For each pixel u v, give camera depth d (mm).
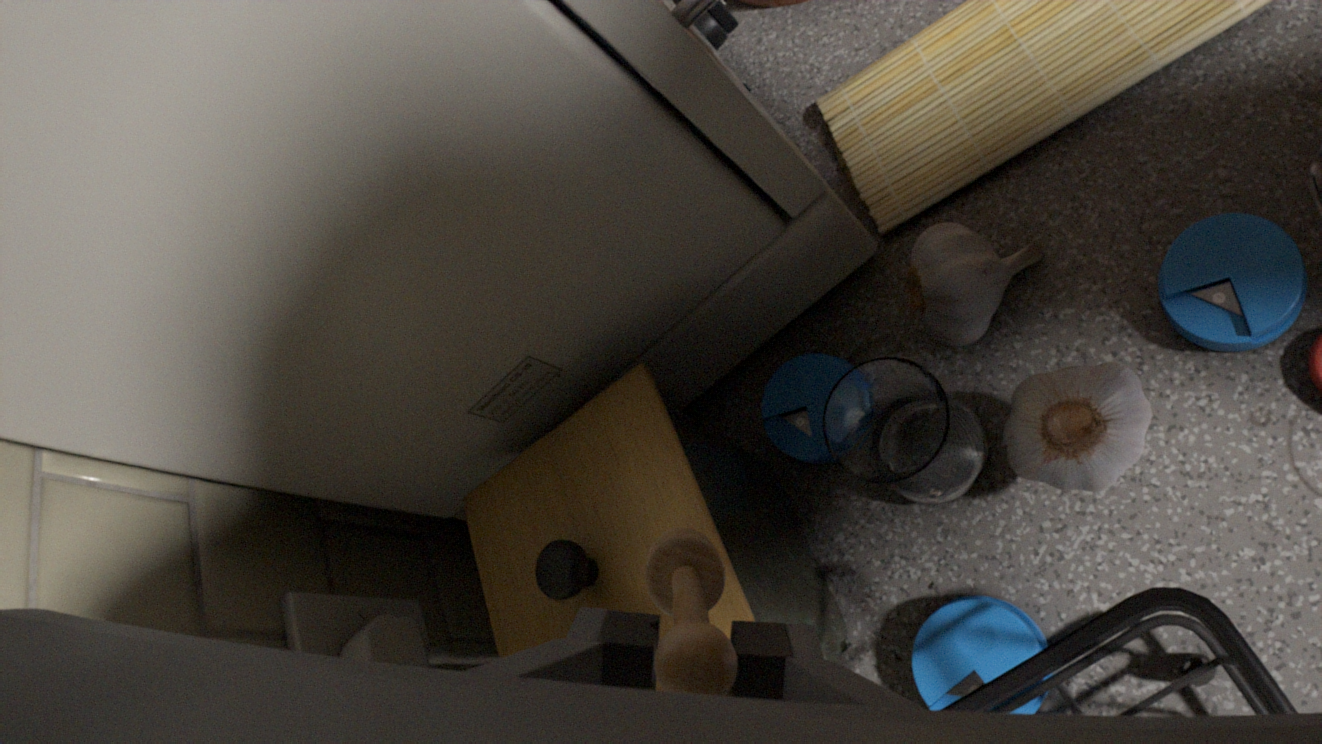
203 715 74
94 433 309
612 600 342
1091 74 402
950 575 384
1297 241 330
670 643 110
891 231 457
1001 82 433
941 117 450
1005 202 421
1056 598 353
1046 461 310
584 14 261
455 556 517
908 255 447
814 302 456
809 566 410
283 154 253
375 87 249
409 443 403
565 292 362
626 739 77
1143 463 347
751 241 388
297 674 85
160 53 212
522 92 273
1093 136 401
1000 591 368
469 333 357
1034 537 366
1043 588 357
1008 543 373
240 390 326
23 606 289
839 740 79
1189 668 297
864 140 477
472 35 249
